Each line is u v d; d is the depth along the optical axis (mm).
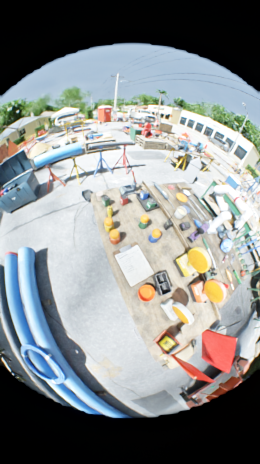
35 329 662
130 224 1005
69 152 1738
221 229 1106
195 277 815
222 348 310
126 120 8955
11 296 779
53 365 377
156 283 724
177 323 617
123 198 1022
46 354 462
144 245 919
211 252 1016
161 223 1048
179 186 1432
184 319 458
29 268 1120
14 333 491
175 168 3174
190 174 2784
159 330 588
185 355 726
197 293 646
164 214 1103
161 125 3795
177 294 739
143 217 883
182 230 1090
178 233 975
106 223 832
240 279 866
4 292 817
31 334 670
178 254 908
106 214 1032
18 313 714
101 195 1048
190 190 1499
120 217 1031
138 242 927
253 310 1104
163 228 1022
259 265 1610
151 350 494
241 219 731
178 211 1100
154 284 770
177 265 818
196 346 899
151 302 700
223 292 440
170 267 846
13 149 2055
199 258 589
